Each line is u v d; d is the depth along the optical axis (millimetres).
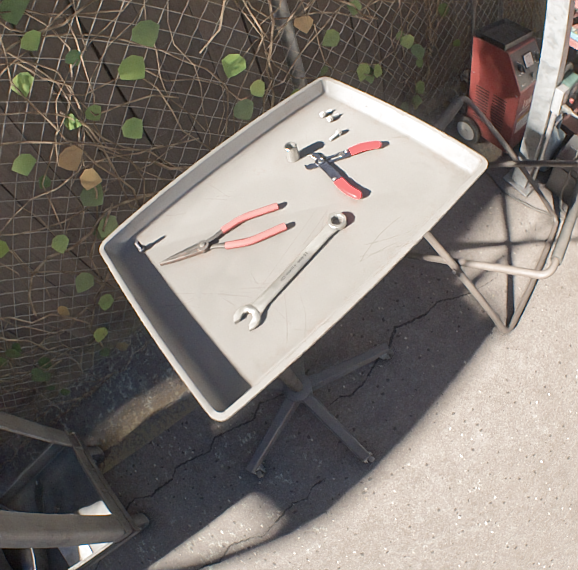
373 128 634
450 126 1695
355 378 1258
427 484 1029
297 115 692
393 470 1081
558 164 1079
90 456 1139
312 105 698
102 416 1385
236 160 666
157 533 1115
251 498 1132
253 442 1228
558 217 1326
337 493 1085
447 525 940
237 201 619
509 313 1221
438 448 1077
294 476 1143
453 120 1711
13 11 456
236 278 550
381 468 1094
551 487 883
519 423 1033
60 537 660
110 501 1010
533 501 883
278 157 647
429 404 1155
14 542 523
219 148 647
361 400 1218
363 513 1033
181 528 1114
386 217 542
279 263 546
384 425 1160
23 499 1078
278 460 1180
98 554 895
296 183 609
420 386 1191
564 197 1340
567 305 1163
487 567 815
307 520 1059
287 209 588
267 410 1272
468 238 1398
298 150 644
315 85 687
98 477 1077
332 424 1098
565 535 765
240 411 1290
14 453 1373
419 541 938
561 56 823
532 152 1255
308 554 997
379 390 1220
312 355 1331
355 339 1323
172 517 1140
